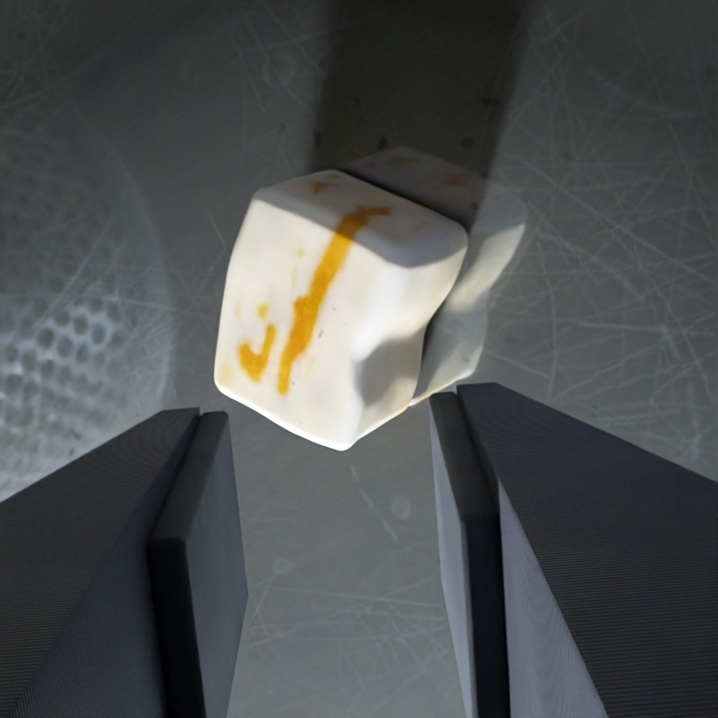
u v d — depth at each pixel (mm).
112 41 209
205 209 212
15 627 59
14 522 77
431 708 225
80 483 86
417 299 186
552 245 188
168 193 214
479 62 184
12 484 252
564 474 77
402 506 215
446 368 203
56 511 79
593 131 180
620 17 173
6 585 65
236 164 207
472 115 187
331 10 191
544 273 190
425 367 204
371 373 190
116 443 98
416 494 213
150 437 99
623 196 181
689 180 176
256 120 203
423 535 215
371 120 194
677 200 178
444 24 184
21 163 226
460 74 186
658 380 188
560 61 179
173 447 94
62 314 233
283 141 202
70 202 224
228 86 203
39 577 66
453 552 90
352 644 228
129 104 212
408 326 191
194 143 209
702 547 61
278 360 193
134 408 233
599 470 77
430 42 186
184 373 225
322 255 184
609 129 179
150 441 97
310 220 183
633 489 72
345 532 221
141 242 220
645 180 179
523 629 70
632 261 184
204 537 89
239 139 205
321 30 193
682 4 169
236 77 202
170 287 220
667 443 191
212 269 216
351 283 183
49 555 70
